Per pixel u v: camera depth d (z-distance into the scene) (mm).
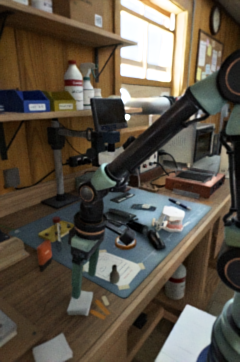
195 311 642
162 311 1485
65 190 1276
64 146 1242
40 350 461
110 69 1403
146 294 617
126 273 684
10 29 920
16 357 453
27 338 486
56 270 701
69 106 967
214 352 400
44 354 453
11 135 1005
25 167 1086
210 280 1724
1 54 912
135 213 1047
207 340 564
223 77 293
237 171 330
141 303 601
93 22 1003
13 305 580
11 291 623
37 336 490
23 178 1088
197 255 1263
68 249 794
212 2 2373
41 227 931
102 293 617
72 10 905
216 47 2658
